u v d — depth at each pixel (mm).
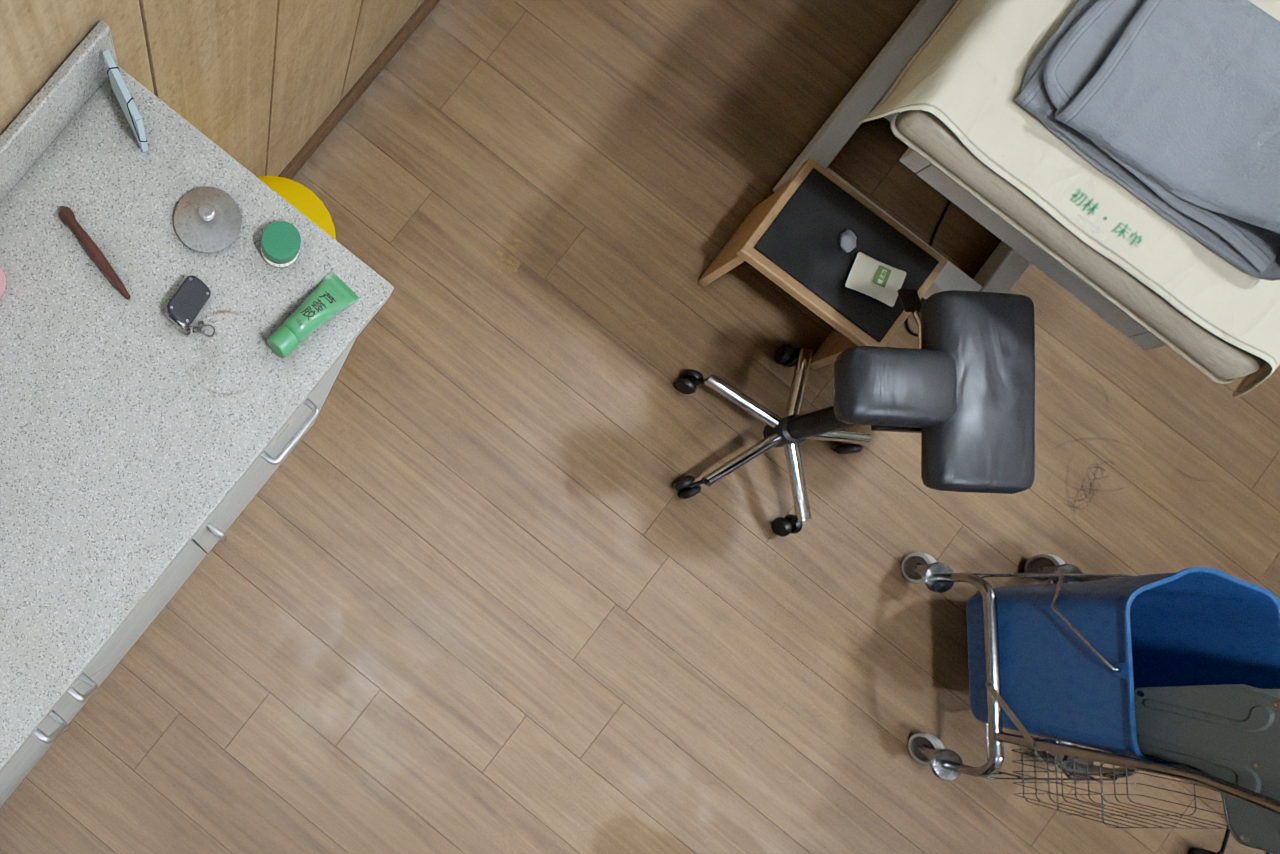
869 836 1624
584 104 1728
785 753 1635
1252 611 1282
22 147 796
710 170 1719
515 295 1698
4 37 693
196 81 1048
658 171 1718
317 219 1323
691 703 1641
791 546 1664
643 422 1681
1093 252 1090
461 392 1683
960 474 1199
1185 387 1693
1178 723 1201
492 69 1732
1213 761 1155
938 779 1633
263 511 1663
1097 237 1081
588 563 1659
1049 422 1686
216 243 820
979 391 1203
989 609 1464
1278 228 1004
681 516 1667
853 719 1641
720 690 1643
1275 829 1086
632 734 1636
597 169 1718
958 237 1712
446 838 1620
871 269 1497
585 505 1668
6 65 719
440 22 1738
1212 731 1159
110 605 803
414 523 1663
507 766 1630
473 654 1645
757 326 1696
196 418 816
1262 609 1270
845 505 1671
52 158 834
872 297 1518
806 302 1529
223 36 1026
